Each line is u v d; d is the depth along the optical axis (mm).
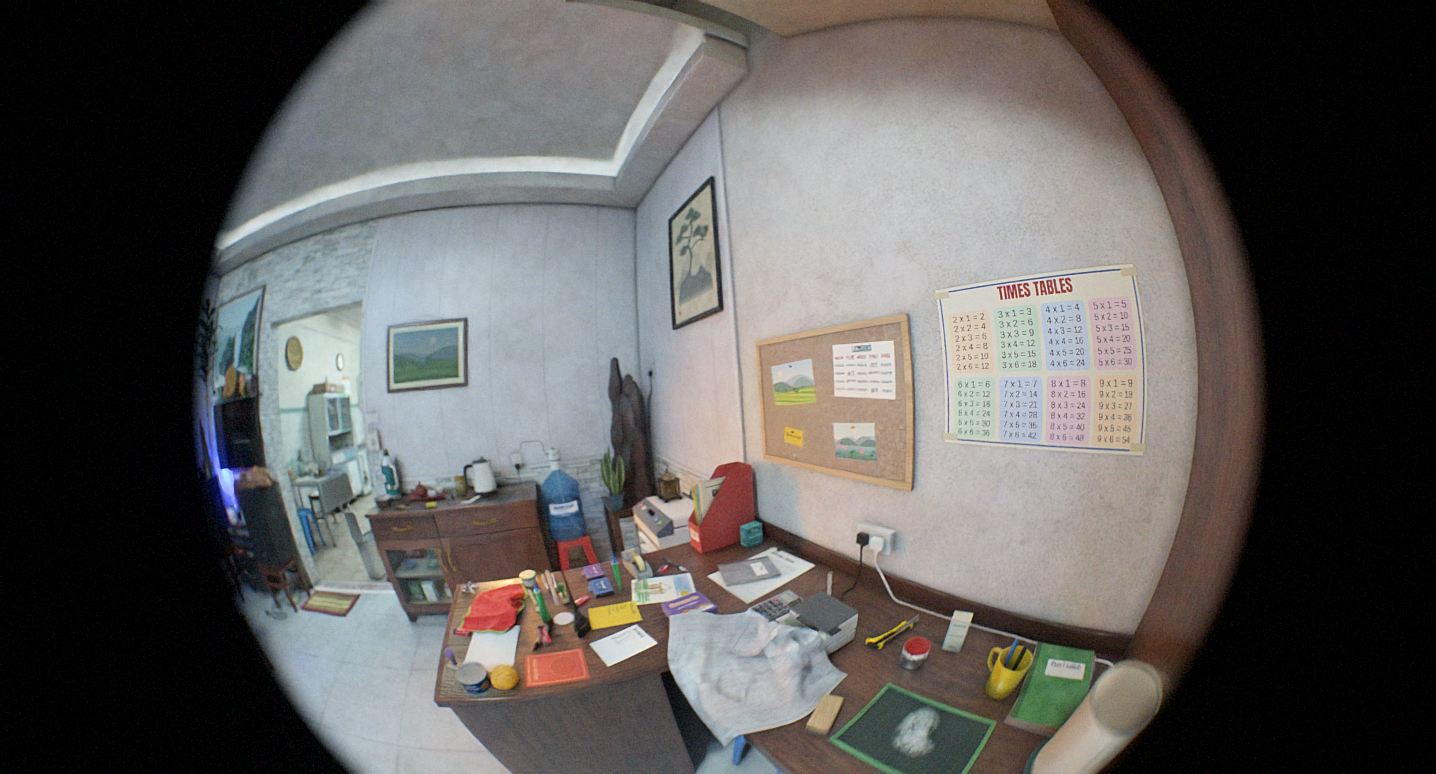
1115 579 277
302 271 861
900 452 798
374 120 599
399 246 1437
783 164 1042
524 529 1656
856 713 413
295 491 1420
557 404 2187
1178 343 187
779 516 1264
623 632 726
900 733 327
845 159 819
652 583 989
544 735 442
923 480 751
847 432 948
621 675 563
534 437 2095
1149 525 232
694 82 1136
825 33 698
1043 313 461
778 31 806
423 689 675
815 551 1077
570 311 2222
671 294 1874
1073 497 413
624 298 2437
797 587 925
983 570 585
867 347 863
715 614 804
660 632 739
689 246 1675
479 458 1872
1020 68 279
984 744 216
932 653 520
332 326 2609
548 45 795
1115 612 247
